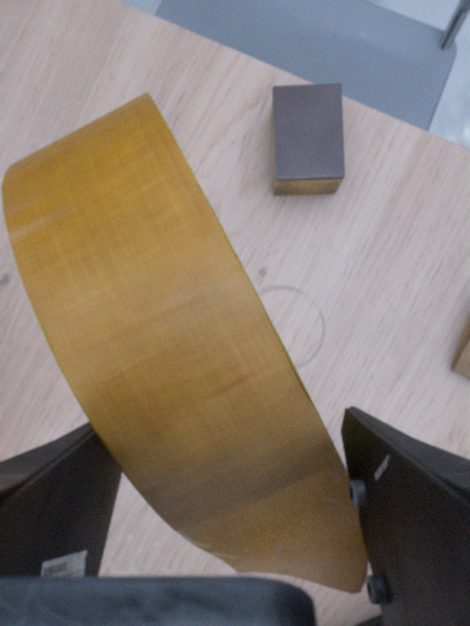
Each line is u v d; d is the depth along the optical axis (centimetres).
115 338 11.4
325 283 42.7
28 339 43.3
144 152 12.4
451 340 42.1
